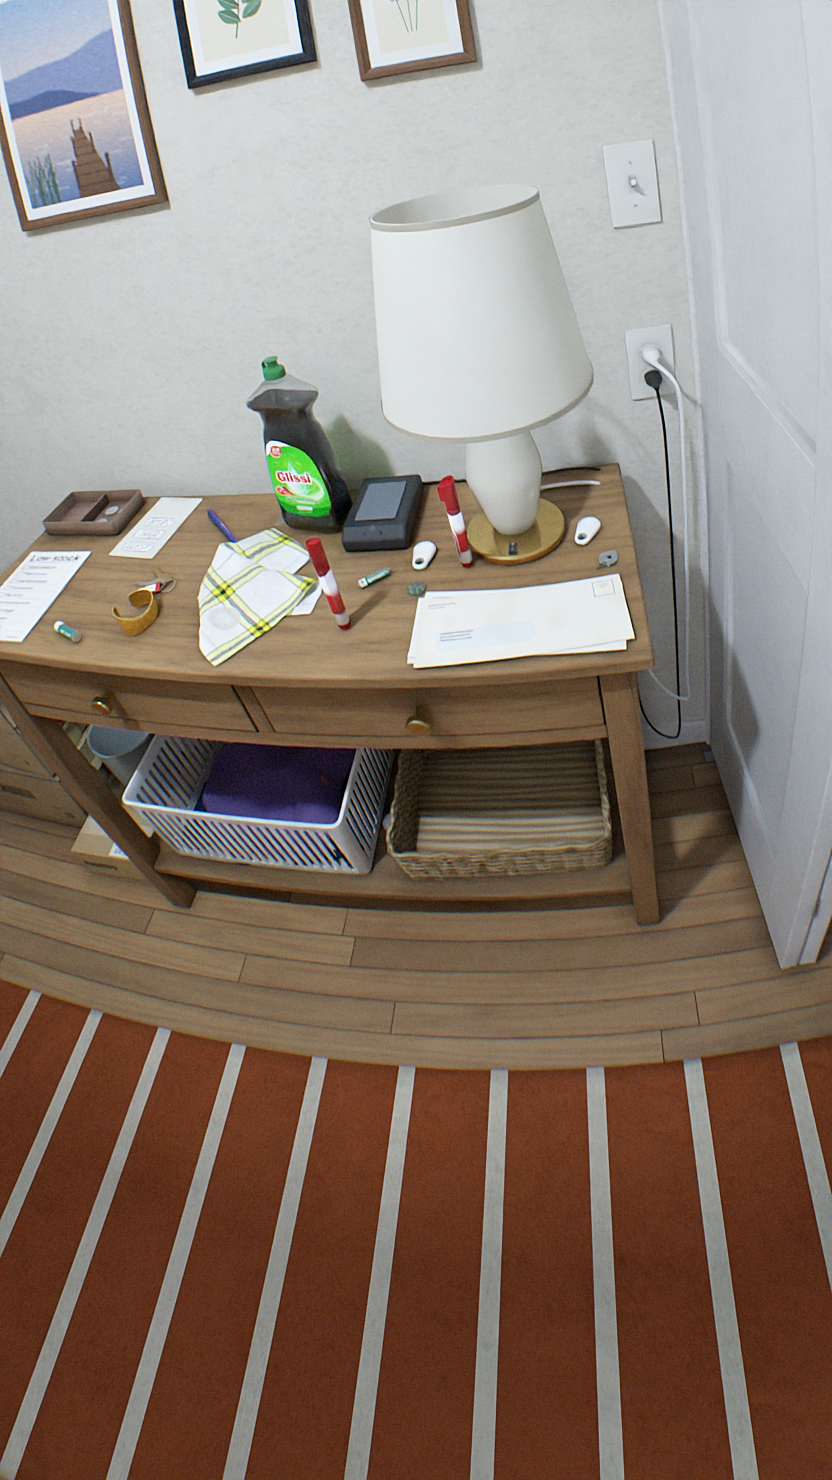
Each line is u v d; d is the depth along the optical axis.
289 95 0.872
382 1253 0.365
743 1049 0.604
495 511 0.794
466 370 0.658
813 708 0.581
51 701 0.706
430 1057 0.640
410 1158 0.489
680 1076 0.580
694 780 1.110
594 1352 0.255
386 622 0.707
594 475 0.958
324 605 0.743
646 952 0.787
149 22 0.843
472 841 0.906
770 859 0.760
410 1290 0.324
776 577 0.712
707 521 1.008
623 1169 0.463
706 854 0.948
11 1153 0.399
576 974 0.764
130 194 0.902
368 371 0.978
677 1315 0.284
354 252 0.930
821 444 0.529
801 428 0.592
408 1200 0.433
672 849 0.971
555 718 0.670
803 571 0.595
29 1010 0.622
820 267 0.493
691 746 1.192
